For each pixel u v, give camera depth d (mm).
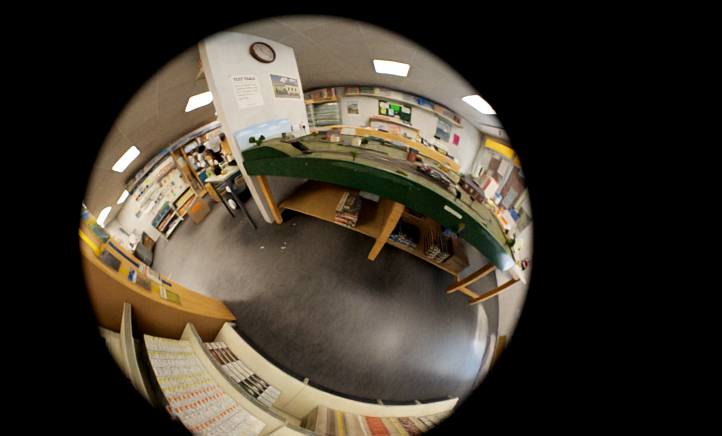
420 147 1106
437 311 561
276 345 729
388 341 595
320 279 1033
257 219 1622
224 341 604
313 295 960
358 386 399
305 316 864
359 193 1337
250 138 669
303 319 850
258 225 1546
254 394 244
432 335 447
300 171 659
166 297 309
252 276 1134
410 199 411
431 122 922
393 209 563
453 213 268
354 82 1068
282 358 654
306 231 1363
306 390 367
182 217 2432
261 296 1004
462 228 247
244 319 878
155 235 2419
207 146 1037
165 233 1980
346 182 566
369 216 1105
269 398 255
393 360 469
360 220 1091
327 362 602
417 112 995
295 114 954
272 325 839
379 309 782
